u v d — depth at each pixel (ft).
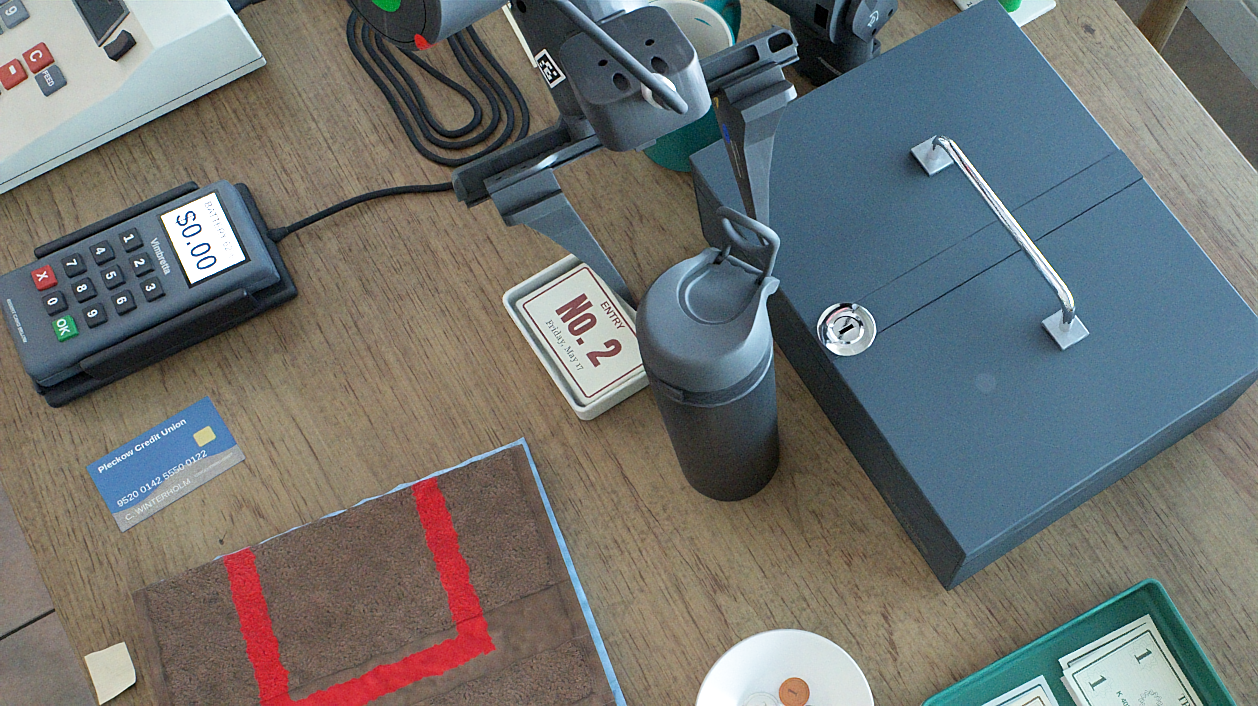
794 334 2.433
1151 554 2.524
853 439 2.476
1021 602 2.481
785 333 2.505
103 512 2.473
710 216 2.537
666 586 2.465
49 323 2.472
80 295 2.485
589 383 2.552
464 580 2.399
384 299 2.652
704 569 2.479
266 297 2.594
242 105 2.801
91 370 2.472
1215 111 5.800
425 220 2.720
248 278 2.539
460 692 2.327
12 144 2.625
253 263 2.533
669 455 2.558
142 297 2.499
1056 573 2.503
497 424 2.566
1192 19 5.973
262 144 2.769
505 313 2.652
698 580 2.471
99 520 2.467
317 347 2.609
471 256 2.694
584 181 2.767
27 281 2.501
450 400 2.580
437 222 2.719
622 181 2.771
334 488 2.507
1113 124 2.870
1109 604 2.413
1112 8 2.981
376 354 2.609
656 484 2.535
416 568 2.403
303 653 2.341
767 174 1.877
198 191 2.585
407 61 2.856
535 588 2.399
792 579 2.479
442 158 2.755
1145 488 2.572
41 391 2.492
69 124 2.639
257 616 2.362
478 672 2.341
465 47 2.855
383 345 2.616
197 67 2.713
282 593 2.380
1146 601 2.477
